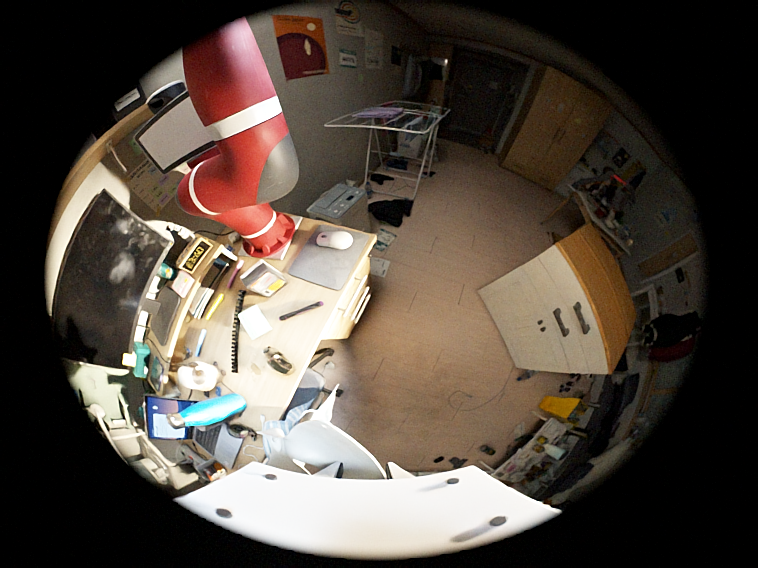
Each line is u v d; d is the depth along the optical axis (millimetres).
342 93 653
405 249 1380
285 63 222
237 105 82
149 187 210
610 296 404
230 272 517
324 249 542
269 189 232
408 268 1316
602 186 1147
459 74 1293
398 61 662
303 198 1045
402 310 1192
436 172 1832
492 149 2293
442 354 1067
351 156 1262
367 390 975
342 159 1180
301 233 574
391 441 801
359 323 1158
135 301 216
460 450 723
